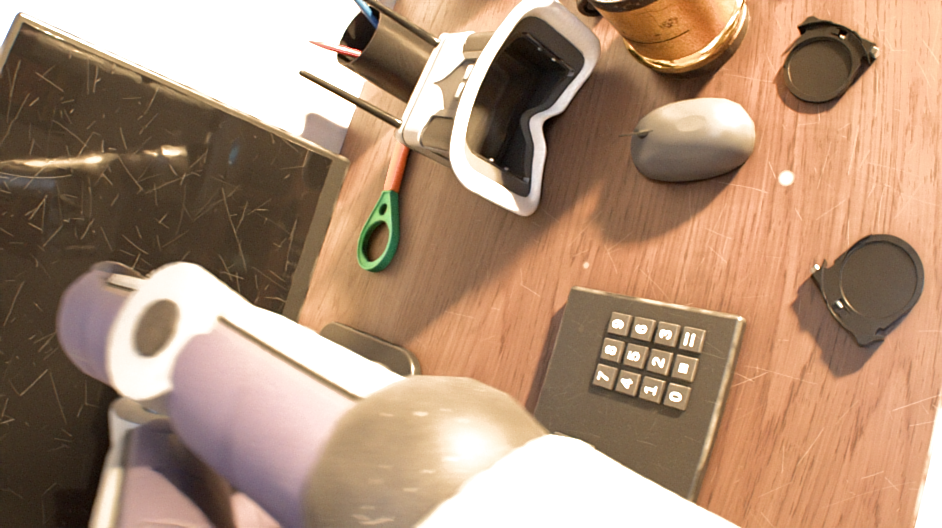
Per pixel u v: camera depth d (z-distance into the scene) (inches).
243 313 2.52
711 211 15.67
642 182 17.57
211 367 2.26
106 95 15.96
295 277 20.59
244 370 2.21
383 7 20.53
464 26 26.73
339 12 30.66
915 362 10.77
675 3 14.51
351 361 2.26
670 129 15.75
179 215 17.80
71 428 15.73
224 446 2.13
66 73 15.09
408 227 24.79
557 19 18.33
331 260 28.16
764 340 13.54
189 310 2.53
